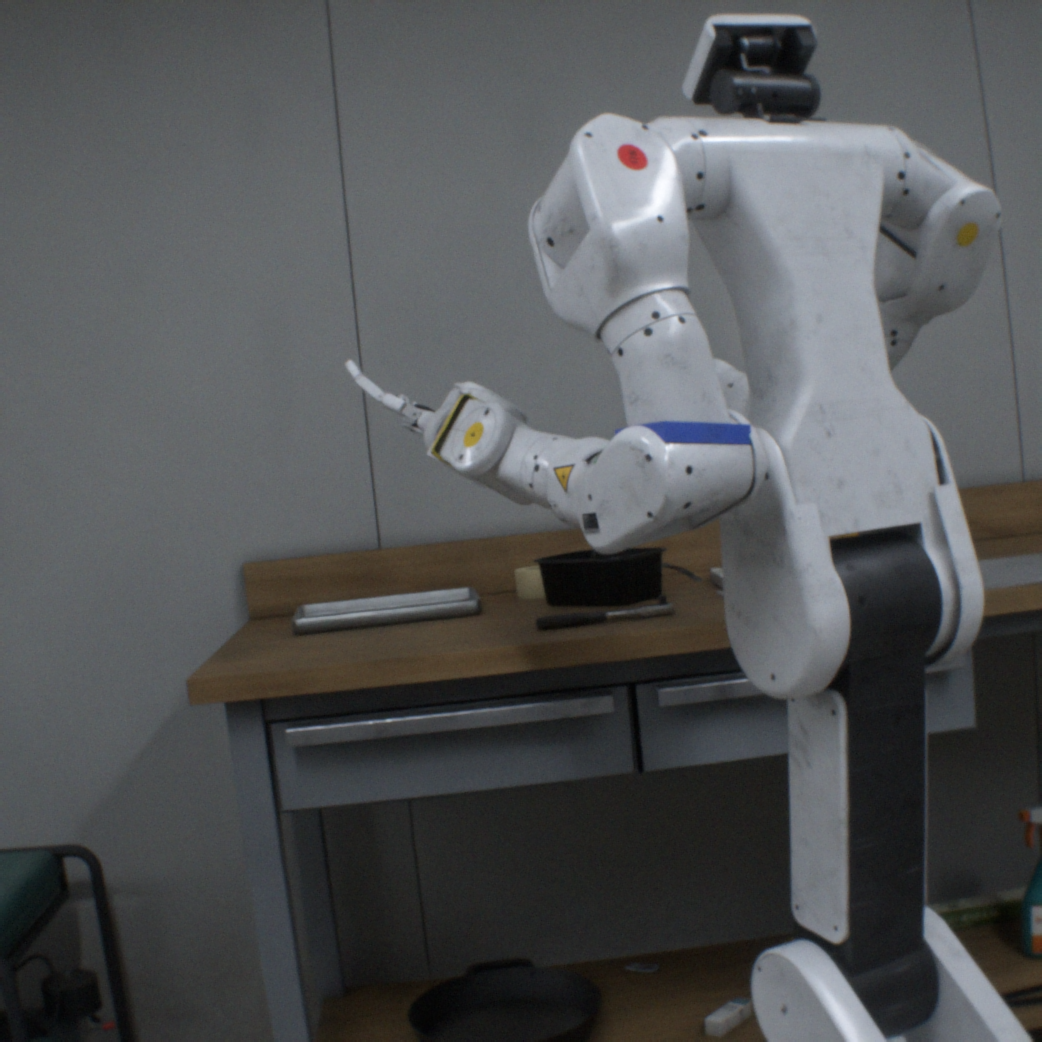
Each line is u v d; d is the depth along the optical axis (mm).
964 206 1381
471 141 2379
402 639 1938
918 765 1319
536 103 2381
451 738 1825
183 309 2366
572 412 2421
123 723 2407
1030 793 2525
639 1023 2137
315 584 2385
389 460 2407
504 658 1776
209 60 2339
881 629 1261
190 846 2429
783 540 1240
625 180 1170
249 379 2382
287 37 2345
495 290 2399
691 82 1375
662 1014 2162
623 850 2480
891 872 1318
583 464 1267
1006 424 2473
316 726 1782
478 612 2125
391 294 2388
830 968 1317
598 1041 2085
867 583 1258
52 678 2394
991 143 2437
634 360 1163
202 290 2366
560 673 1833
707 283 2421
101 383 2366
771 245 1270
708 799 2483
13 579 2378
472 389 1474
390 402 1588
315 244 2374
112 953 2333
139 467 2380
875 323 1308
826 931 1334
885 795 1303
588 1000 2191
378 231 2379
